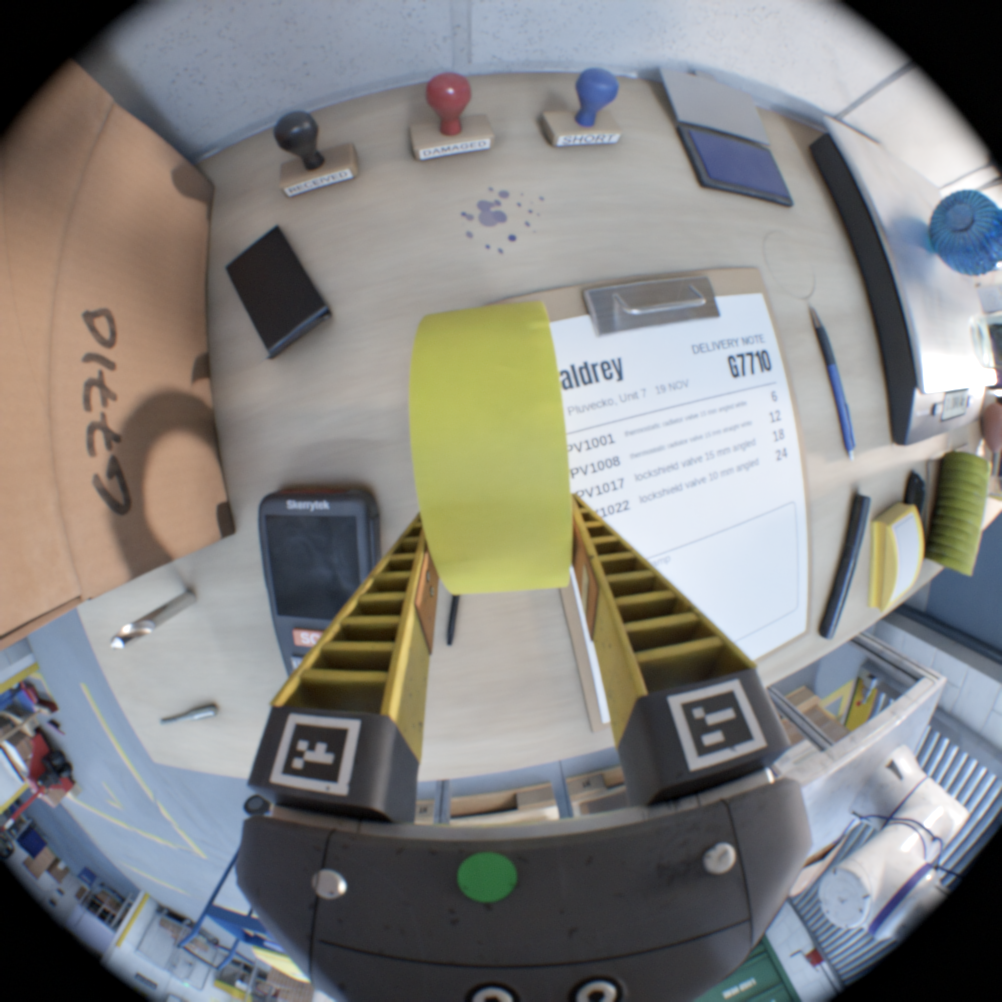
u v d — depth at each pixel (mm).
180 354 199
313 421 246
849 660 1350
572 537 145
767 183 216
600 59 192
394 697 82
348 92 205
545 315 133
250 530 254
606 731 287
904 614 1194
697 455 253
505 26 153
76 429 113
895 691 1066
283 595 233
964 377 197
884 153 158
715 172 216
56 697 1244
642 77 213
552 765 1320
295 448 248
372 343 240
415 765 87
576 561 140
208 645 265
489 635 270
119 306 136
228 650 266
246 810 1191
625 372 243
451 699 277
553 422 119
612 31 153
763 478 257
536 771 1321
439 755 285
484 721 281
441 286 237
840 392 246
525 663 274
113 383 139
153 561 162
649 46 166
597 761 1327
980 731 472
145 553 156
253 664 268
